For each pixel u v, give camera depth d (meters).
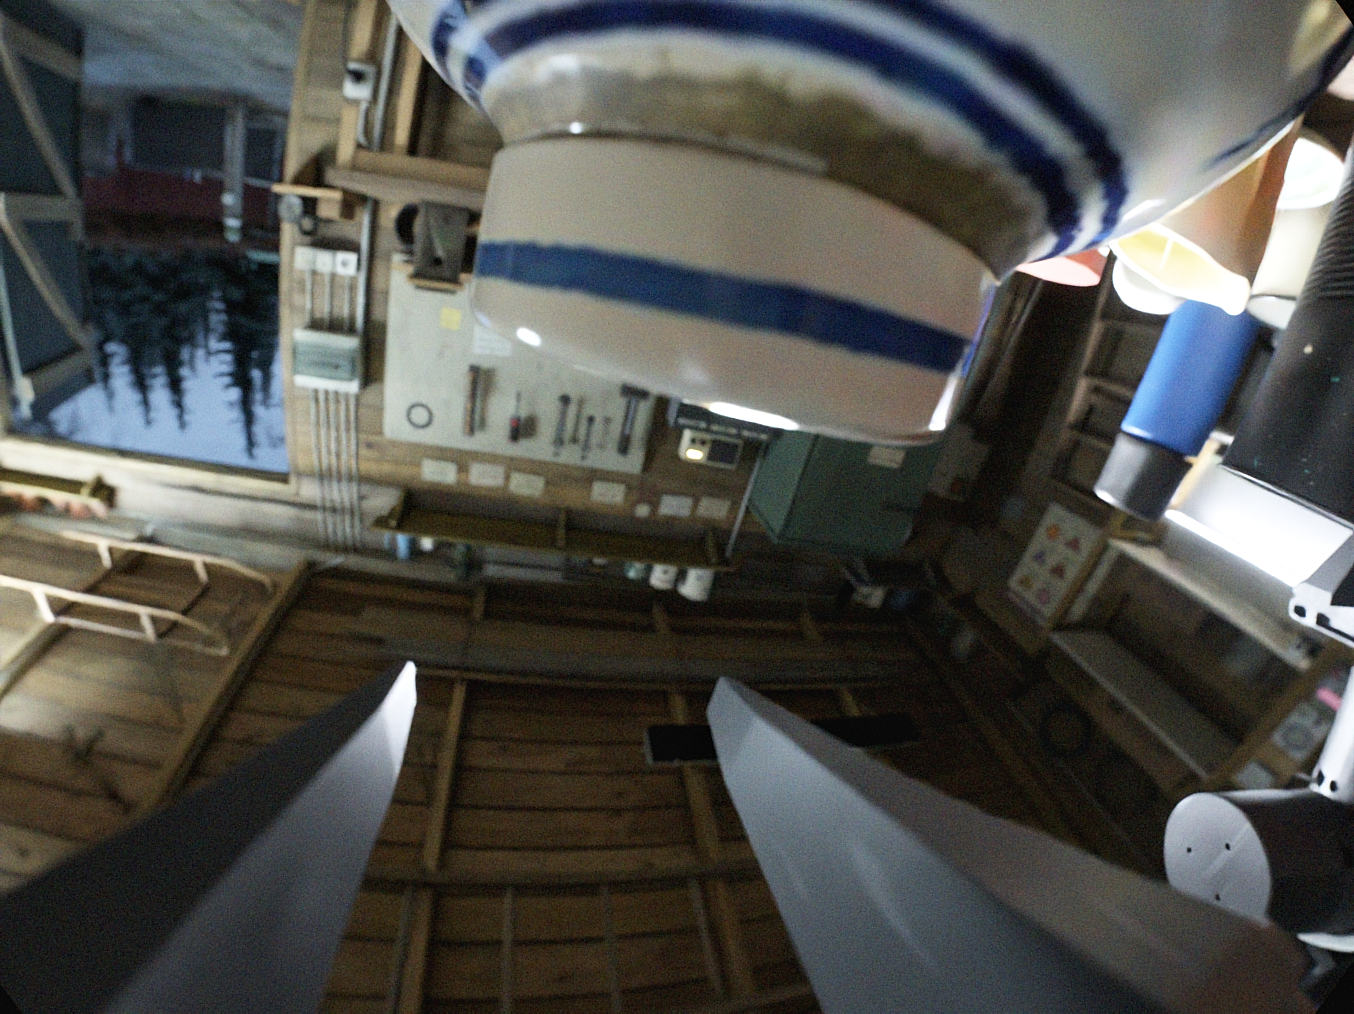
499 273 0.068
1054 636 1.600
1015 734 2.066
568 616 2.339
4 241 1.257
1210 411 0.308
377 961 0.941
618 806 1.552
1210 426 0.313
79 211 1.708
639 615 2.479
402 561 2.115
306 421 1.758
